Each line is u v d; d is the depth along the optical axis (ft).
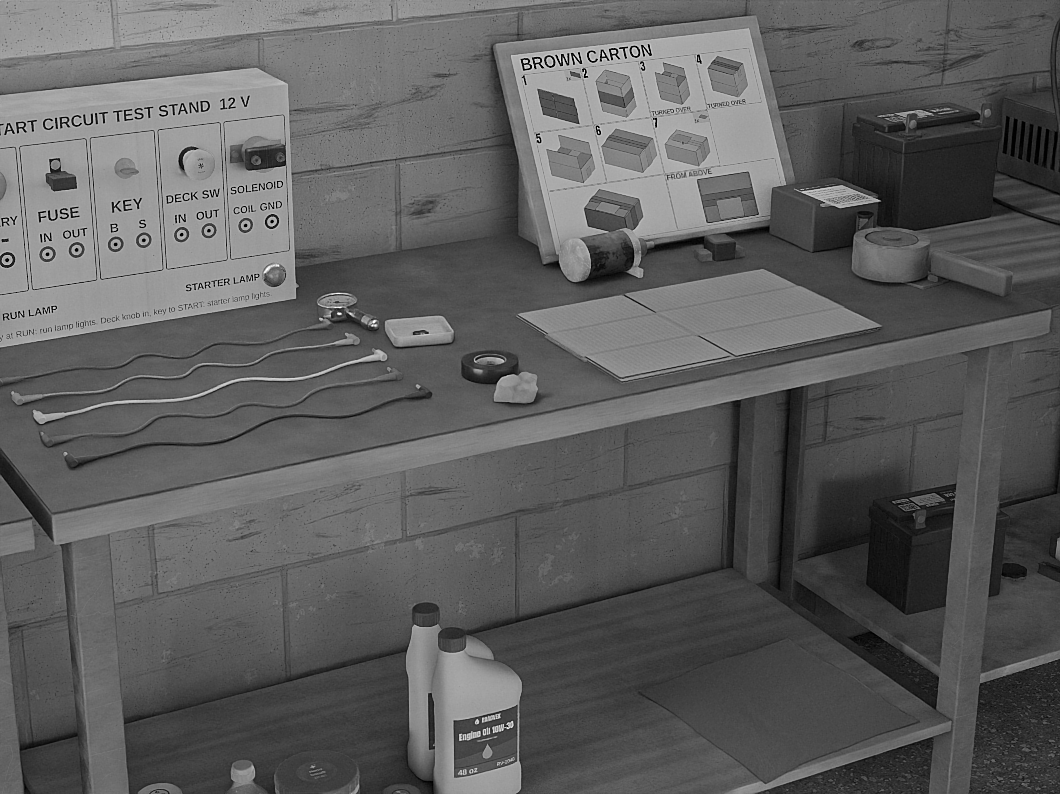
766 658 10.524
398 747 9.700
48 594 9.568
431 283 9.429
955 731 9.995
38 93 8.651
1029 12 11.375
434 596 10.676
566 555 11.021
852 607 11.258
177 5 8.938
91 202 8.588
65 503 7.156
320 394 8.131
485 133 9.912
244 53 9.164
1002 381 9.359
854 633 12.312
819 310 9.043
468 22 9.669
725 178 10.156
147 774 9.468
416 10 9.514
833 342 8.731
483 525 10.681
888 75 11.028
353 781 8.886
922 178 10.367
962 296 9.308
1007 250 10.173
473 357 8.355
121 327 8.843
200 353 8.553
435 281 9.456
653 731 9.851
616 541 11.161
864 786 10.783
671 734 9.827
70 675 9.767
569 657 10.523
